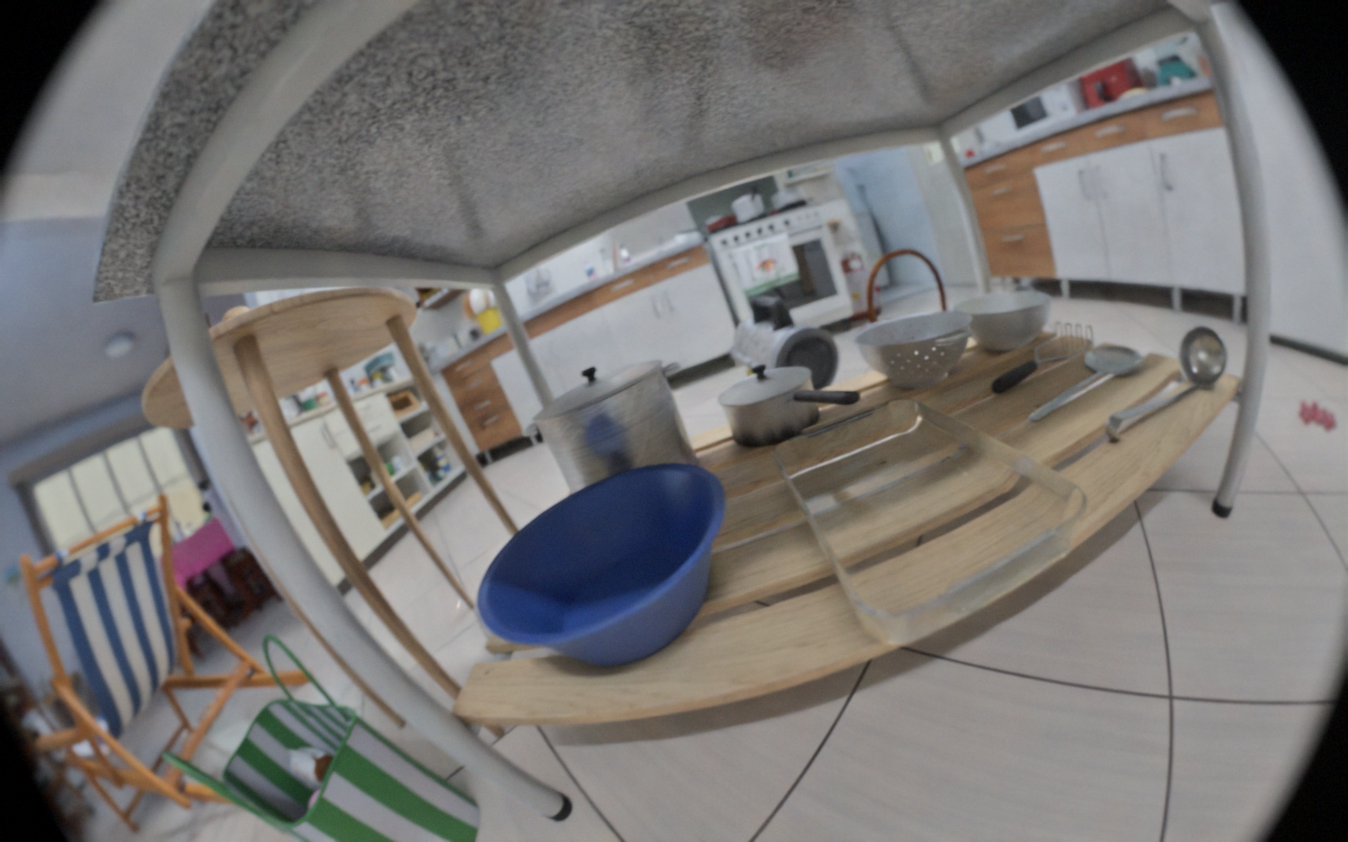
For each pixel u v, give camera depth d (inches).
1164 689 4.63
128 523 12.74
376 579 54.68
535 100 10.02
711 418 65.32
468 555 49.85
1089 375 13.76
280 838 8.66
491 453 129.87
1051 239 43.31
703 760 14.56
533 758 16.94
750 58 10.90
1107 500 7.68
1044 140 32.72
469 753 10.54
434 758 17.62
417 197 12.42
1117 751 4.64
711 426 61.37
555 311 91.19
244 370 11.19
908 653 15.25
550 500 58.44
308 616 7.70
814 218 77.63
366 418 69.62
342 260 12.40
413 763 12.24
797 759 12.91
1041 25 5.30
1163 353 19.39
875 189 122.17
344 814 7.02
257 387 11.69
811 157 24.33
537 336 93.56
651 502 18.41
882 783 10.10
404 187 11.14
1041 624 11.86
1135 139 15.72
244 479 6.59
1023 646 11.63
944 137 21.78
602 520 18.93
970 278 89.19
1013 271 57.85
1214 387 6.02
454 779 15.87
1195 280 16.08
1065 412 12.73
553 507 18.63
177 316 4.61
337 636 8.15
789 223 78.53
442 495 91.48
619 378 21.26
